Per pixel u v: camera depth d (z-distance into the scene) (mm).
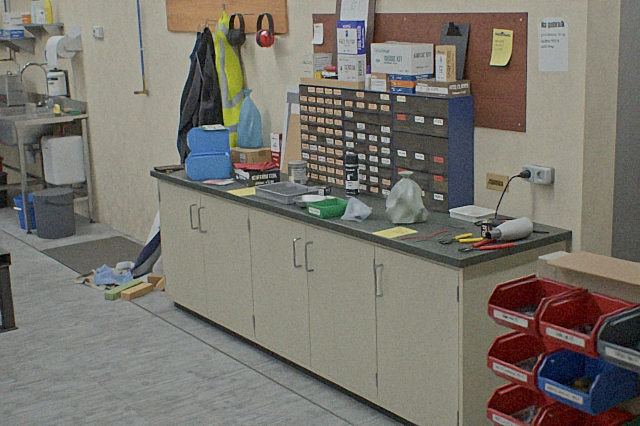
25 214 7446
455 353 3549
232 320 4937
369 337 3977
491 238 3546
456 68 4066
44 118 7411
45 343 5056
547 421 1509
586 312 1523
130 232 7292
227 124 5534
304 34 5018
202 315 5320
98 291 5933
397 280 3763
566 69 3651
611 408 1516
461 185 4107
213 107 5546
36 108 8159
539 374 1478
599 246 3808
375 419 4023
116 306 5630
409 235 3757
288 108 5194
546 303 1477
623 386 1446
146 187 6927
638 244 3965
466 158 4098
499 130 3987
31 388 4470
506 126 3939
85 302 5724
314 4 4904
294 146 5113
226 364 4682
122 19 6805
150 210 6933
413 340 3741
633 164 3854
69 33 7644
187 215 5165
